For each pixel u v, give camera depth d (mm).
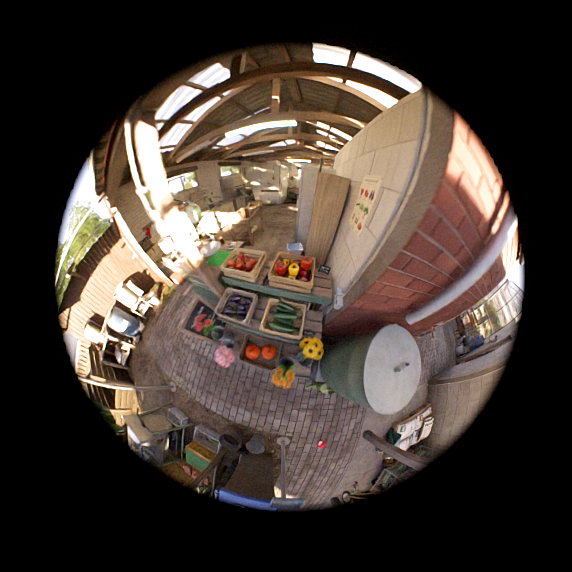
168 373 722
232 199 3656
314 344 648
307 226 2067
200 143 747
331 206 906
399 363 304
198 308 941
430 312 287
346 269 773
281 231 3341
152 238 1397
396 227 257
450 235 104
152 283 1593
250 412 710
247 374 1067
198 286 1330
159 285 1761
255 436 439
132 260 943
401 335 407
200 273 666
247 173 4154
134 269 1025
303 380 1061
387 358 341
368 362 354
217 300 1594
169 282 1736
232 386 919
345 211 901
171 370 778
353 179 662
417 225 165
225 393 830
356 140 437
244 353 903
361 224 571
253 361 863
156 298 1402
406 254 233
